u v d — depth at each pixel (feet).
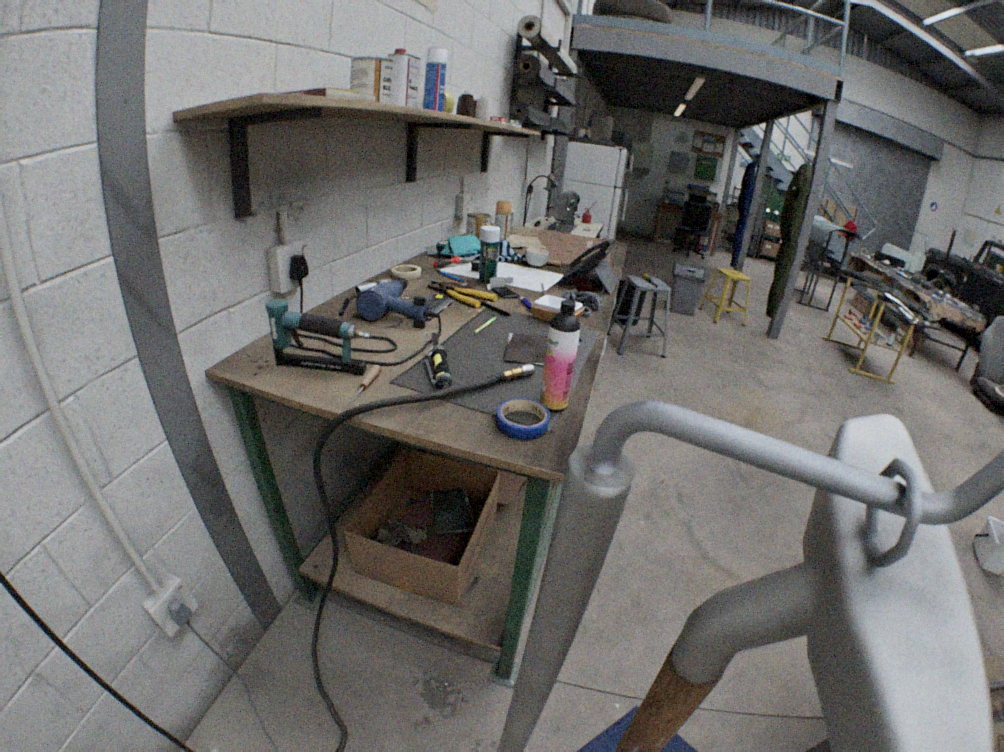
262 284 3.168
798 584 0.335
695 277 12.818
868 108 25.794
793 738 3.084
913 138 24.375
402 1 3.607
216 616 3.102
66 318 1.635
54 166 1.320
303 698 3.294
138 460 2.276
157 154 1.927
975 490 0.216
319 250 3.765
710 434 0.311
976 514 5.839
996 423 9.341
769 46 8.823
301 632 3.908
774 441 0.297
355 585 3.876
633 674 3.883
